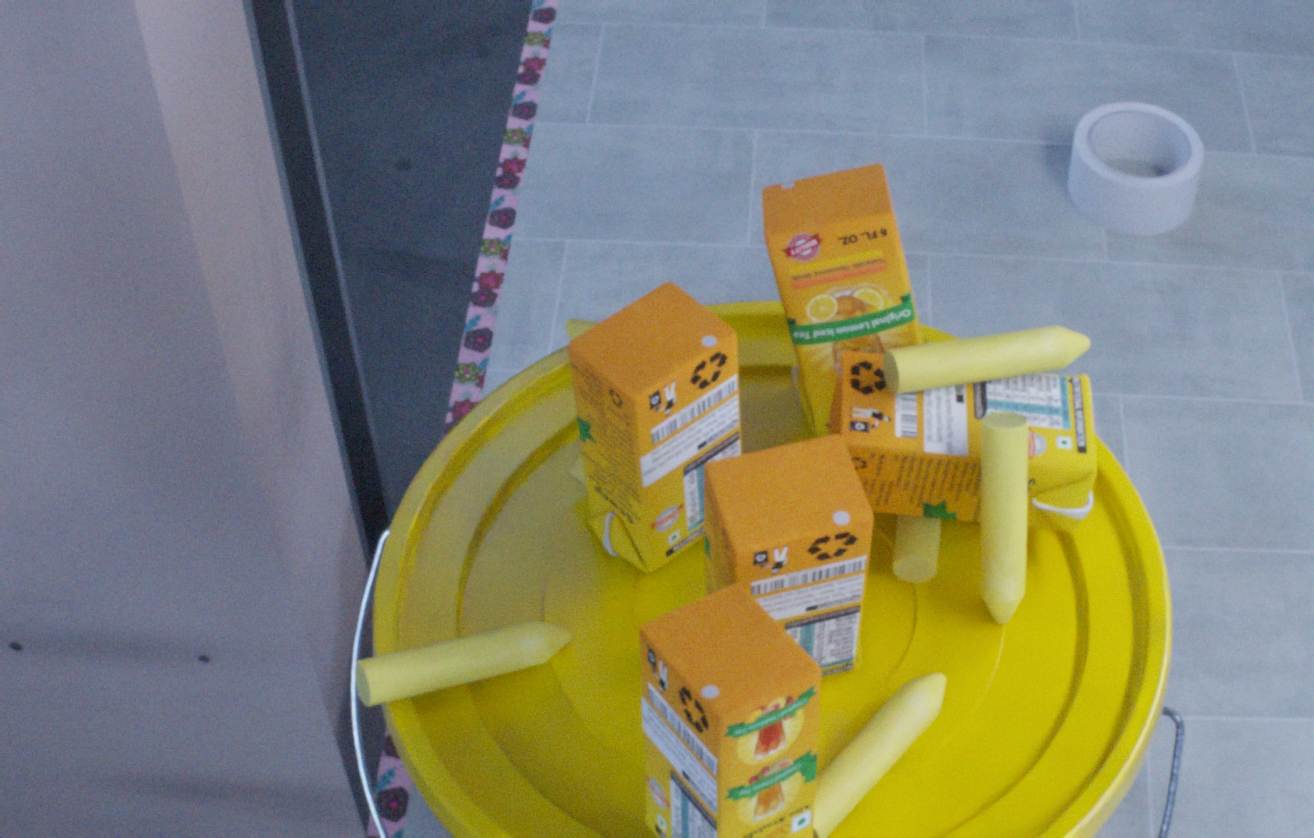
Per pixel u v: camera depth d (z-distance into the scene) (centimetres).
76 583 116.6
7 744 132.1
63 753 132.2
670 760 68.9
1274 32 163.6
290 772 131.3
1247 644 122.6
